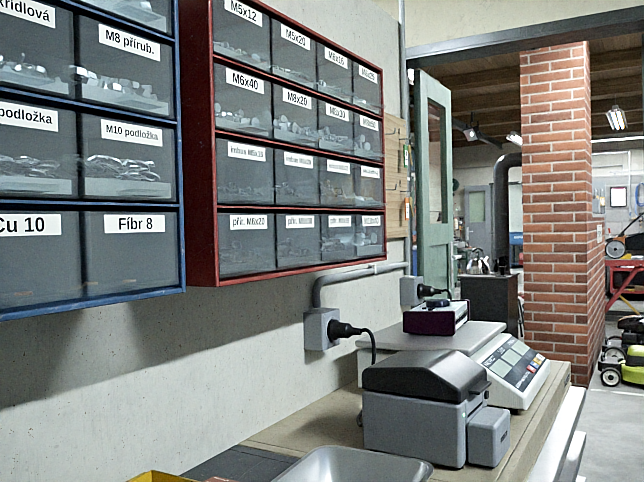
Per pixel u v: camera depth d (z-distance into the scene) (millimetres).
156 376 729
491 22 2496
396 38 1438
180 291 560
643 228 8732
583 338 4097
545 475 841
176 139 559
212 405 822
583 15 2307
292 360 1008
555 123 4139
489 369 983
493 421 762
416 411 775
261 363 927
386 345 1061
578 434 1268
